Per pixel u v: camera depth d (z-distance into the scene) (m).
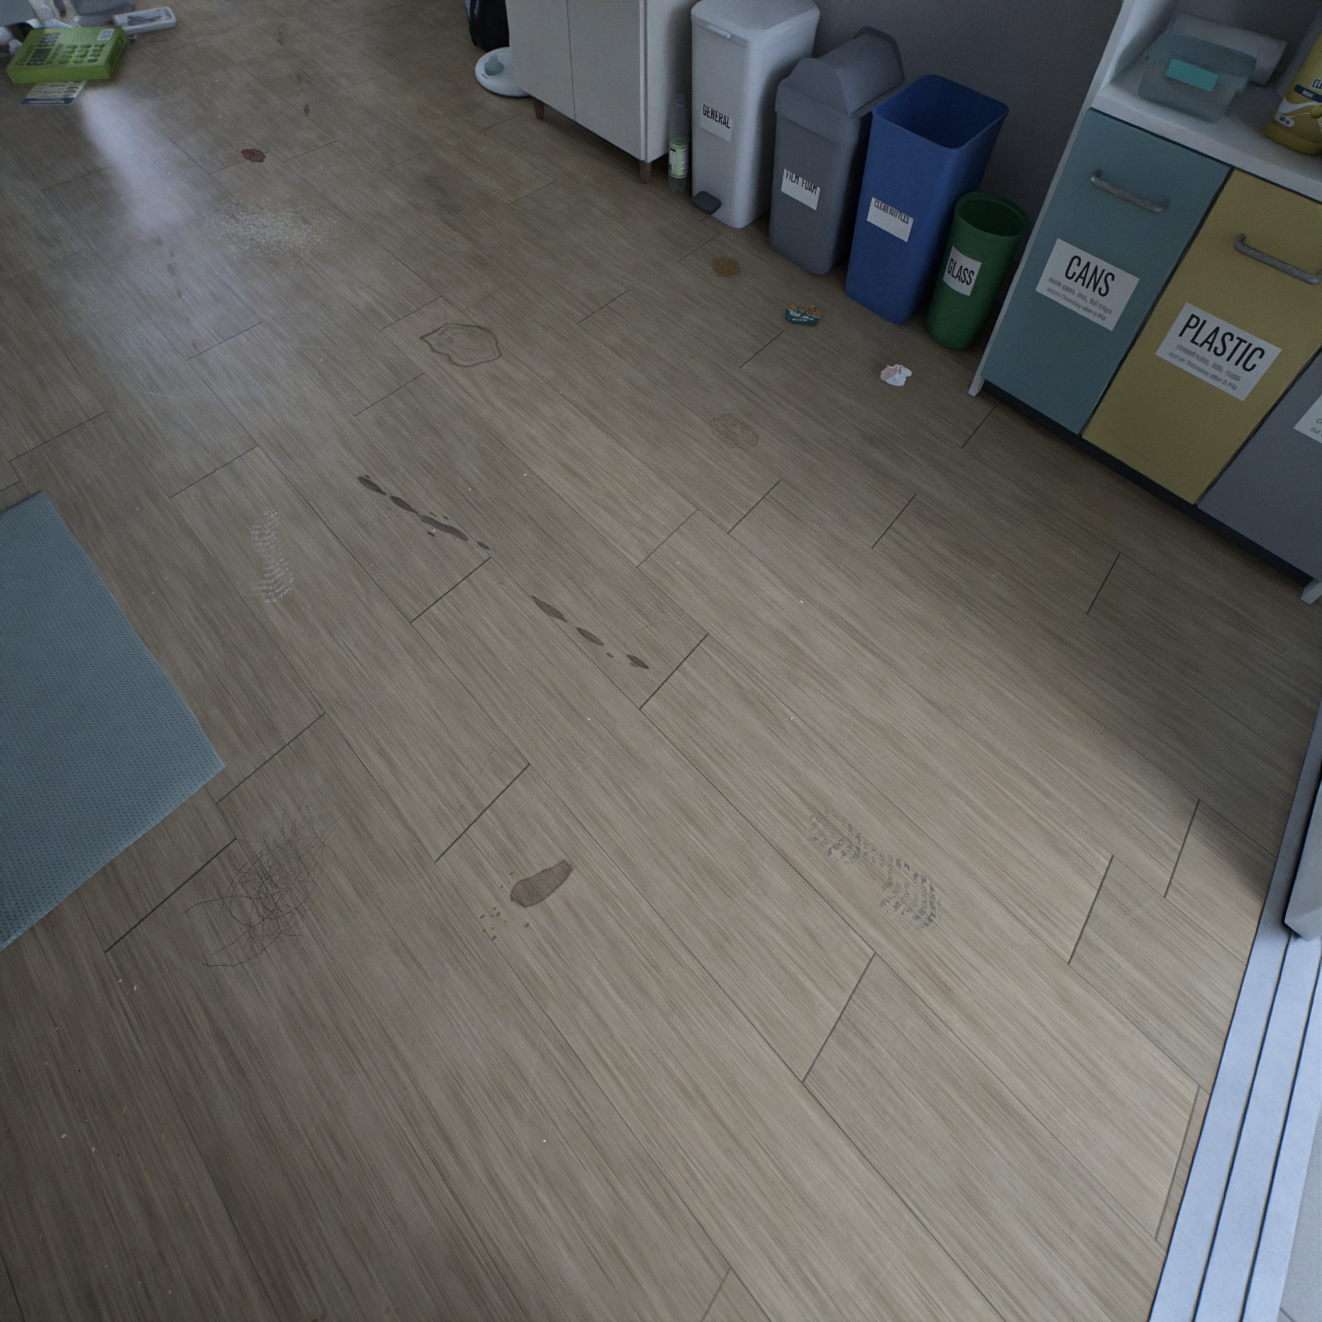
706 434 1.466
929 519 1.372
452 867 0.969
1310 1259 0.792
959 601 1.268
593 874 0.975
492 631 1.178
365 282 1.685
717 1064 0.861
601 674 1.145
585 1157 0.805
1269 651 1.247
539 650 1.163
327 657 1.134
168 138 2.002
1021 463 1.473
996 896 0.989
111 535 1.240
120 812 0.978
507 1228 0.768
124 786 0.999
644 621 1.206
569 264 1.775
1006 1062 0.880
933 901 0.981
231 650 1.131
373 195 1.899
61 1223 0.749
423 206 1.884
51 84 2.135
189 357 1.504
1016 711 1.152
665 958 0.922
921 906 0.976
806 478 1.414
